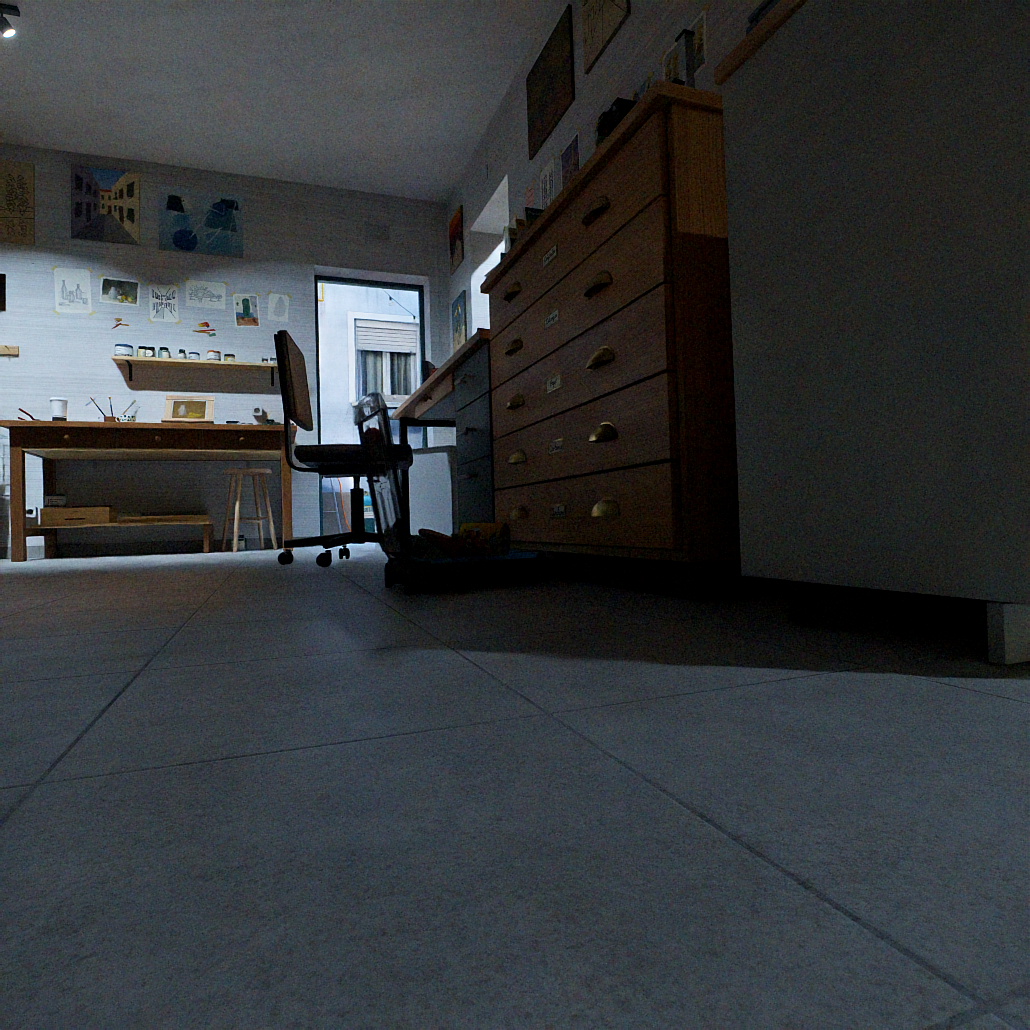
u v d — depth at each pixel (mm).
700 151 1122
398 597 1325
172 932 237
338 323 7210
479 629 900
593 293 1347
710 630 837
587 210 1310
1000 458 593
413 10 3267
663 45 2365
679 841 295
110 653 796
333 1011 197
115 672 686
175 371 4563
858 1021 186
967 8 608
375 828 317
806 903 244
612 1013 193
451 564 1410
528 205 3624
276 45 3474
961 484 628
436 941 229
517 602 1186
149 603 1342
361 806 342
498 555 1485
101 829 322
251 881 271
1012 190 577
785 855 280
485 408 2091
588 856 285
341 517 7161
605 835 303
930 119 647
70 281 4353
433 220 5239
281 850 297
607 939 227
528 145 3560
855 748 403
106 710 540
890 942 220
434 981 209
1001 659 596
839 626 835
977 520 614
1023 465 575
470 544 1495
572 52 3054
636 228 1189
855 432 743
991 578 603
